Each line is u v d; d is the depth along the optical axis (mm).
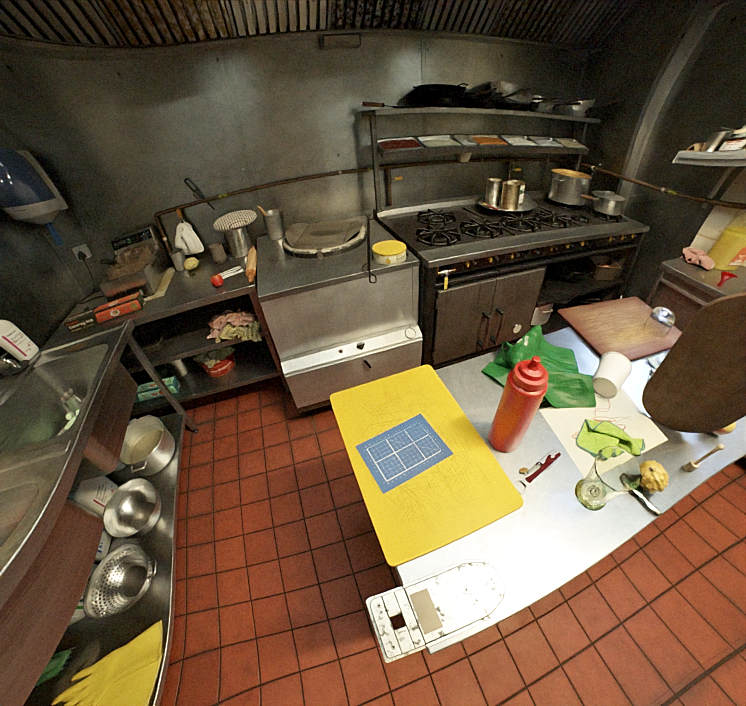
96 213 1454
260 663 926
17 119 1123
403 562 501
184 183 1565
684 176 1520
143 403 1718
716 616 921
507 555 497
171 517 1216
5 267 1150
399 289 1500
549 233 1587
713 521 1135
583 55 1619
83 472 916
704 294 1272
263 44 1251
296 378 1517
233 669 911
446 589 457
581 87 1843
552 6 1328
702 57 1343
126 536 1025
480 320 1727
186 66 1202
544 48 1596
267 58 1300
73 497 1028
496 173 2154
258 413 1926
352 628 1028
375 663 924
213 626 1020
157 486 1335
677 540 1099
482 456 649
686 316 1408
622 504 527
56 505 628
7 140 1149
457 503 576
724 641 881
